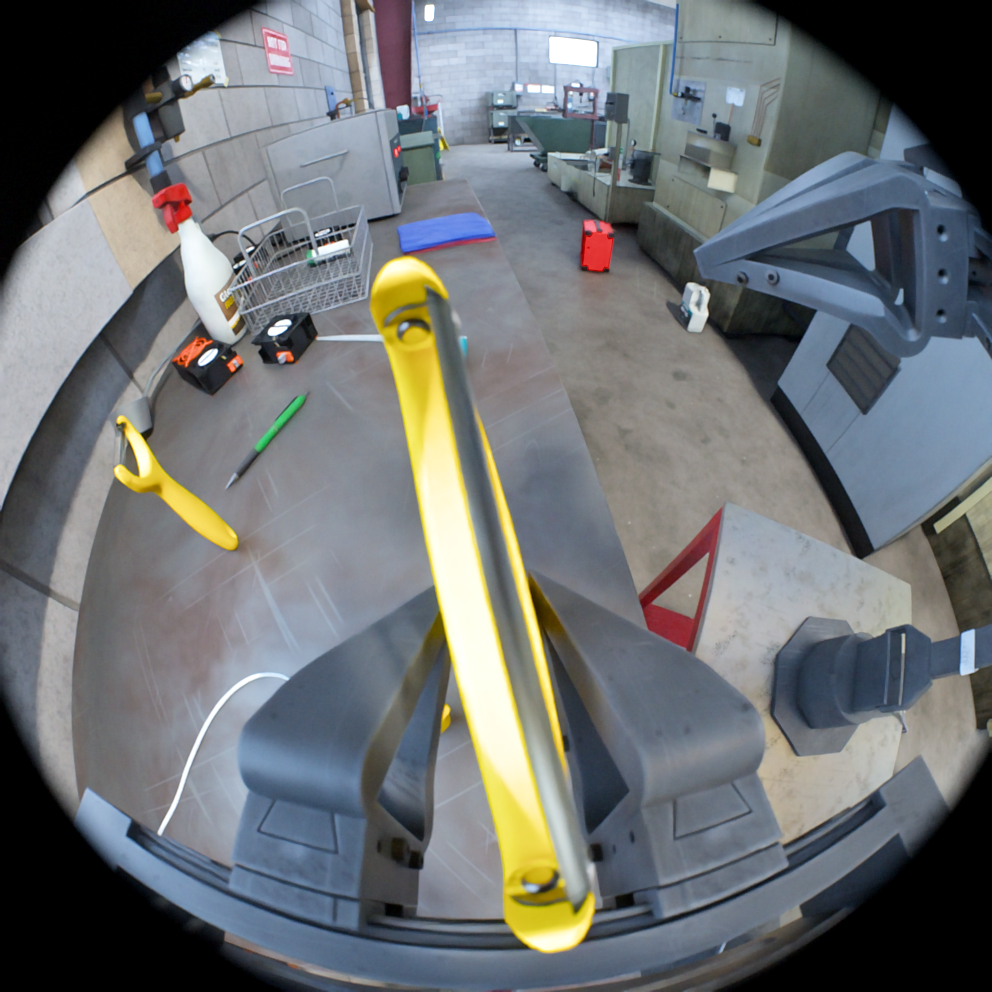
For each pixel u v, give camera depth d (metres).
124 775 0.152
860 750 0.291
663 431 1.448
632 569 1.155
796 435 1.417
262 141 0.733
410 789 0.061
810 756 0.309
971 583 0.780
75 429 0.295
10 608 0.141
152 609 0.249
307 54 0.802
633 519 1.247
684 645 0.880
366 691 0.051
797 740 0.320
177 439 0.365
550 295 2.004
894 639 0.257
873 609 0.404
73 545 0.279
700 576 1.128
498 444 0.337
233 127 0.546
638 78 2.089
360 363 0.408
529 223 2.719
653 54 1.677
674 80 1.148
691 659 0.055
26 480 0.197
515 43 4.164
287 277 0.575
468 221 0.620
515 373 0.386
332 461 0.333
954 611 0.872
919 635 0.221
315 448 0.342
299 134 0.462
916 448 0.751
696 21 0.666
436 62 4.401
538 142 3.692
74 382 0.285
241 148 0.628
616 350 1.722
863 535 1.067
